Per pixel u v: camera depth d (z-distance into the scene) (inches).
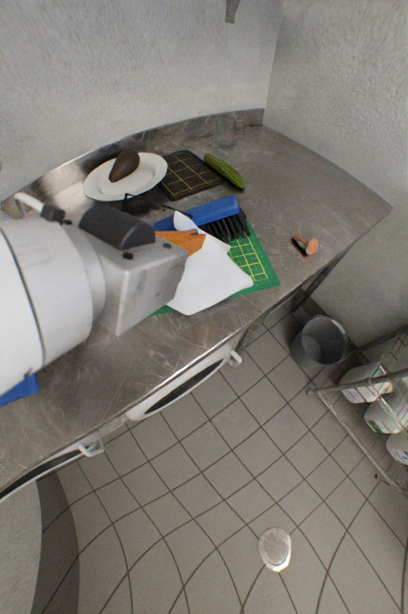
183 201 19.58
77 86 14.18
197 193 20.22
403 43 14.35
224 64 19.77
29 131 14.46
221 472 36.52
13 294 2.26
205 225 14.69
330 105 21.07
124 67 15.03
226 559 27.72
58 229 3.20
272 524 30.68
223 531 30.08
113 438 38.63
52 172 18.36
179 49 16.14
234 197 12.82
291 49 19.62
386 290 30.75
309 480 35.14
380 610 26.72
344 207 20.35
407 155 17.48
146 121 22.10
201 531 29.99
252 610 25.67
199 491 34.44
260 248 16.89
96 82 14.77
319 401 43.37
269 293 15.06
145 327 13.62
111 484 33.67
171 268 5.56
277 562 27.59
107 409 11.13
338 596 26.68
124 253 4.35
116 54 14.04
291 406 42.97
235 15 16.54
